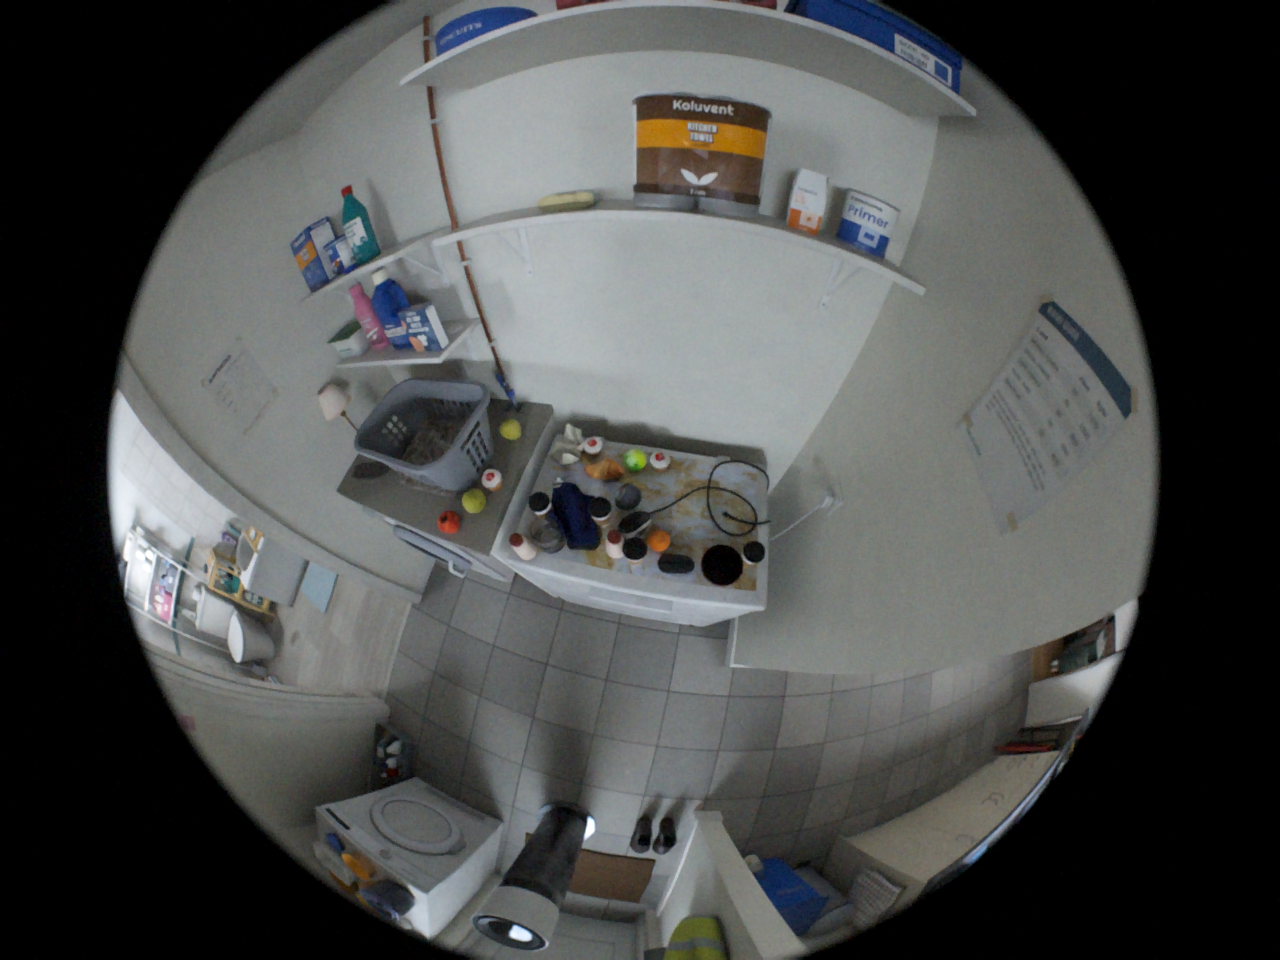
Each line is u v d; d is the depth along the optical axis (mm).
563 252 620
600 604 1242
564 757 994
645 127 257
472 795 755
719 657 1327
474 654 1300
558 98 277
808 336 673
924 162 179
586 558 831
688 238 546
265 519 498
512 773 898
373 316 671
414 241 479
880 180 278
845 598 573
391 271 659
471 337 891
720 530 878
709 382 891
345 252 454
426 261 640
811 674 1208
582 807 803
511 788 835
